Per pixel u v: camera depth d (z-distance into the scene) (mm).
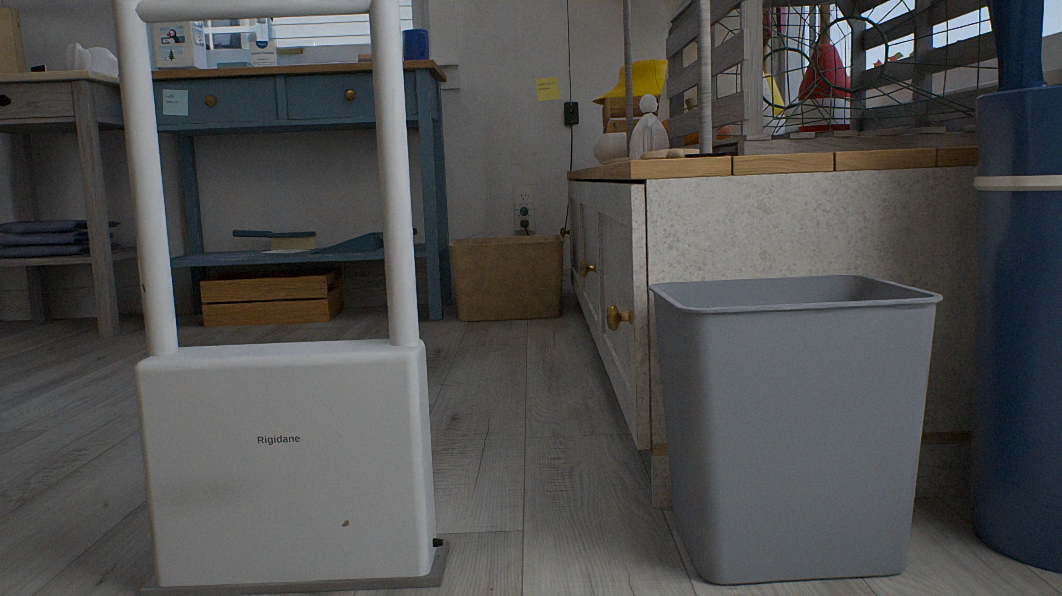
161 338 933
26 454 1486
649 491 1194
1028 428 912
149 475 923
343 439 918
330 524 931
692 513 932
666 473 1128
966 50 1345
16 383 2062
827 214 1083
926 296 895
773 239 1087
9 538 1121
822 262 1091
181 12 892
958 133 1195
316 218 3101
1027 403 910
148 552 1059
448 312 2901
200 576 938
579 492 1201
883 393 877
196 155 3069
